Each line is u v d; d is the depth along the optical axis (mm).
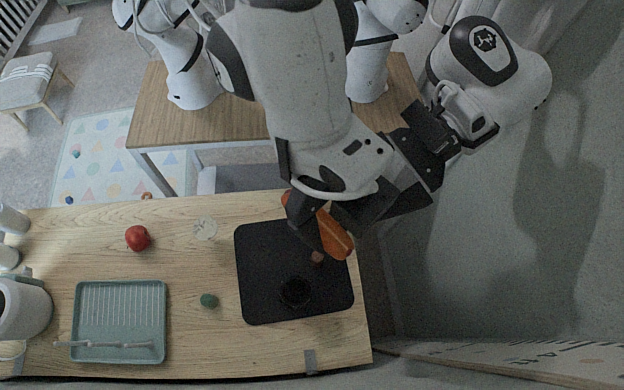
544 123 538
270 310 678
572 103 465
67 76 2225
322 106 258
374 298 1554
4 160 1851
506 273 687
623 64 373
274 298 690
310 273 718
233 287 700
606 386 219
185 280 702
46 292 657
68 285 676
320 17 207
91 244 727
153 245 736
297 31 206
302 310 680
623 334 395
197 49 749
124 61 2291
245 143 890
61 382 582
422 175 429
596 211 437
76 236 734
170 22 629
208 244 743
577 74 446
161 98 924
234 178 1555
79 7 2701
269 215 782
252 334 655
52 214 758
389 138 476
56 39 2459
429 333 1125
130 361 604
